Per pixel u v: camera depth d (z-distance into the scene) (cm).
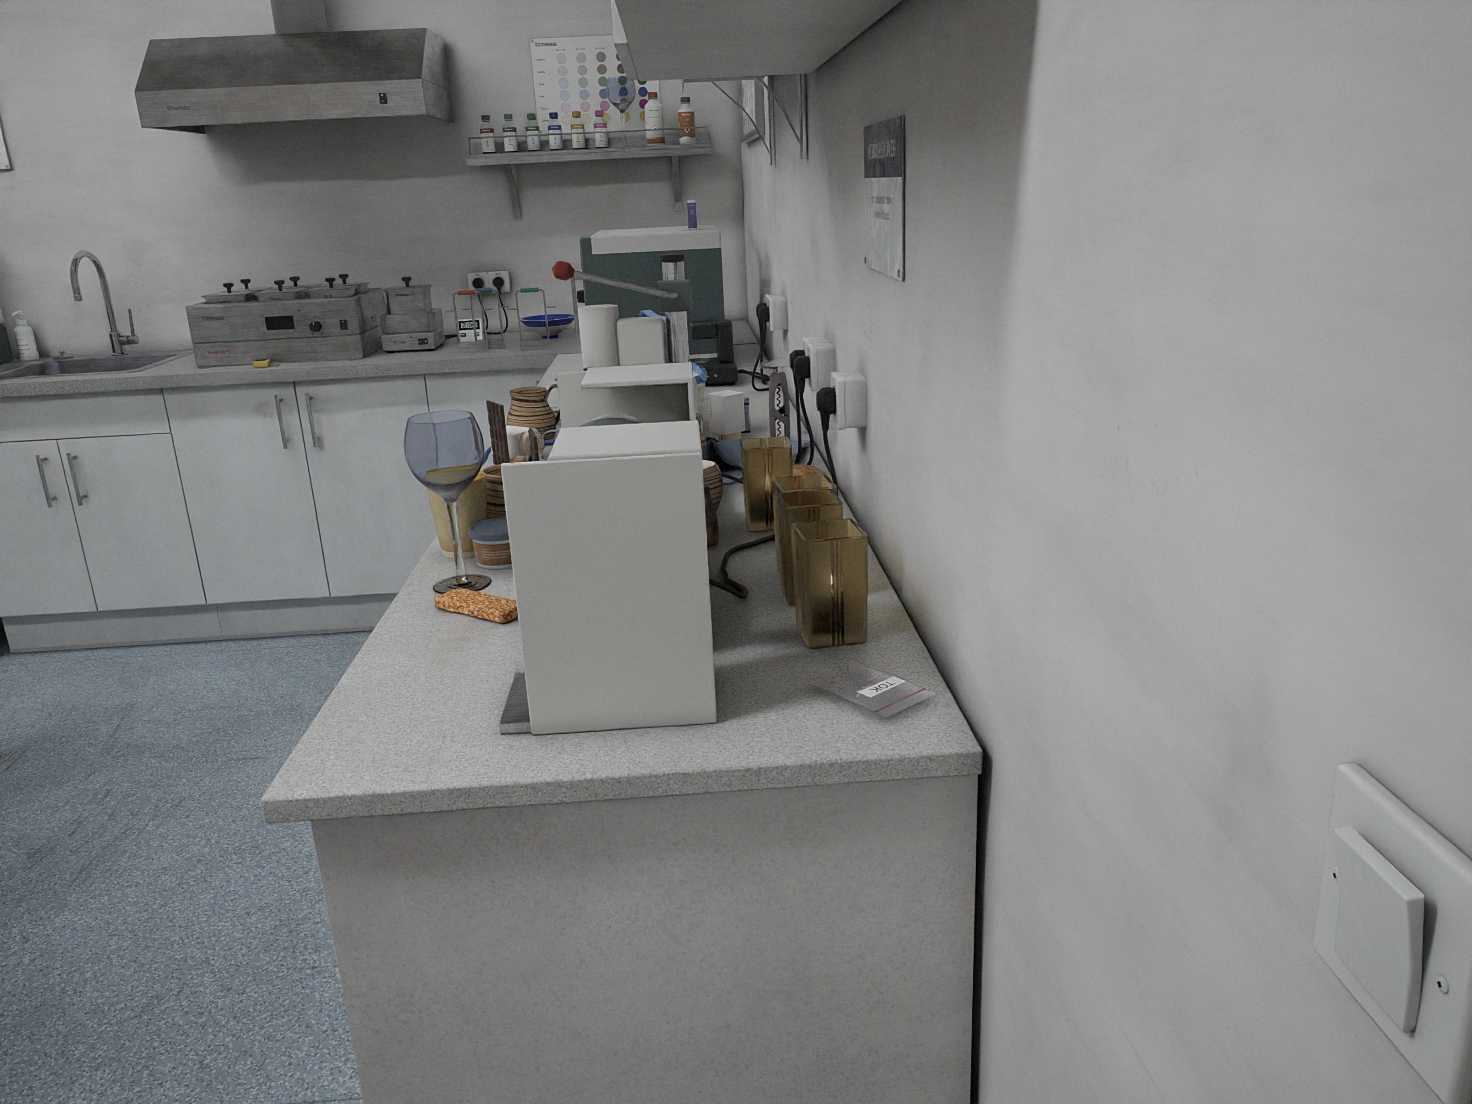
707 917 102.6
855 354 160.9
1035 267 77.9
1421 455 38.1
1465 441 35.9
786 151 238.5
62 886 243.7
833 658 117.0
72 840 261.4
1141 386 61.1
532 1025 105.3
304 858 249.7
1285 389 46.5
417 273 395.1
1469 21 34.6
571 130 370.4
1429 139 36.8
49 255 386.5
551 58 375.6
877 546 152.0
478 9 370.1
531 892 100.8
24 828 267.5
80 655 370.5
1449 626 37.3
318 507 359.3
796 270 233.1
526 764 98.4
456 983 103.3
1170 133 55.7
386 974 102.6
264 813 95.2
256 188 383.5
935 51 102.7
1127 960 68.5
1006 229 84.2
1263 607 49.4
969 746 97.8
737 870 101.2
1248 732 51.5
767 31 129.5
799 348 236.6
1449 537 37.0
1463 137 35.2
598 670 101.8
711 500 153.4
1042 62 73.9
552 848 99.5
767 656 118.3
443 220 390.1
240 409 348.3
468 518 152.7
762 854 100.9
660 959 103.8
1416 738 39.3
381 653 123.9
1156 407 59.3
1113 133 62.8
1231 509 51.8
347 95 333.2
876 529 151.9
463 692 113.2
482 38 372.9
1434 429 37.4
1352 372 41.8
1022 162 79.4
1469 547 36.1
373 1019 104.1
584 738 102.5
